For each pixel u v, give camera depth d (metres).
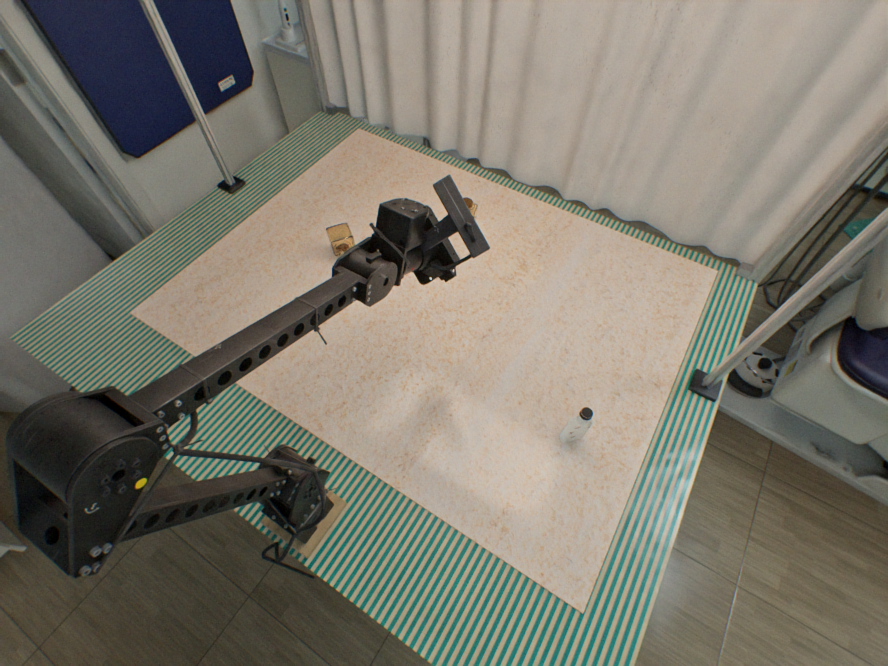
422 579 0.813
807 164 0.985
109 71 1.355
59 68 1.283
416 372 1.038
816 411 1.487
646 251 1.245
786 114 0.941
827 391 1.412
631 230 1.293
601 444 0.947
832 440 1.738
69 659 1.390
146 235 1.811
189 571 1.519
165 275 1.196
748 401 1.825
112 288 1.171
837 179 0.928
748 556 1.550
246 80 1.756
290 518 0.721
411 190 1.378
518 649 0.758
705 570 1.526
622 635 0.769
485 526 0.859
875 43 0.796
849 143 0.909
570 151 1.263
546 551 0.836
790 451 1.750
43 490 0.399
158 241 1.262
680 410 0.993
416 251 0.719
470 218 0.665
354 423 0.970
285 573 1.516
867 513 1.628
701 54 0.938
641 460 0.929
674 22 0.931
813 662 1.392
